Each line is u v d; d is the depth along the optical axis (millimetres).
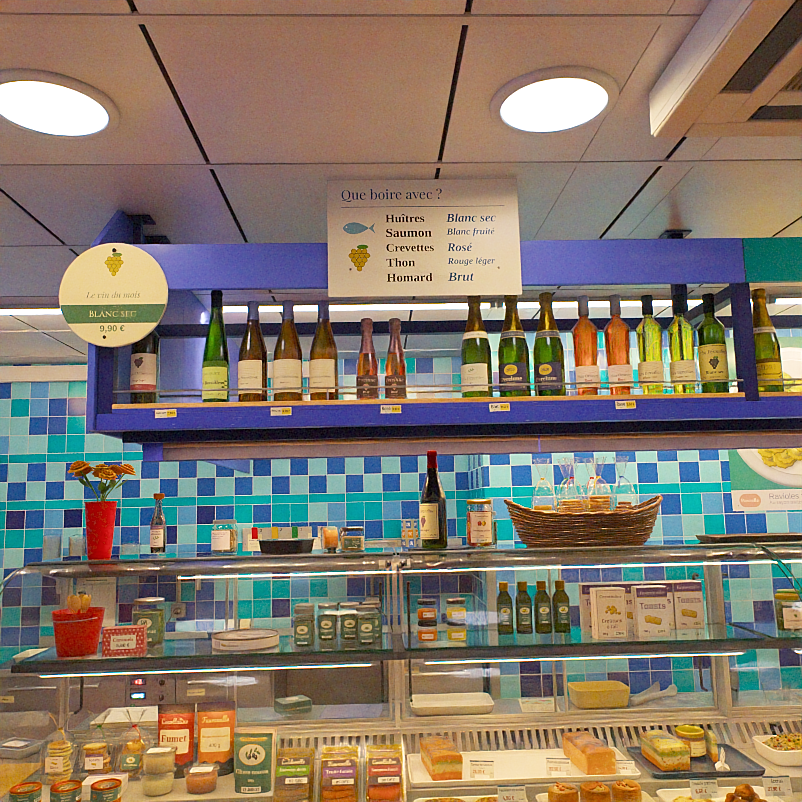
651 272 2079
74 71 1548
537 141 1892
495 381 3922
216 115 1732
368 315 3561
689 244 2094
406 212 2064
